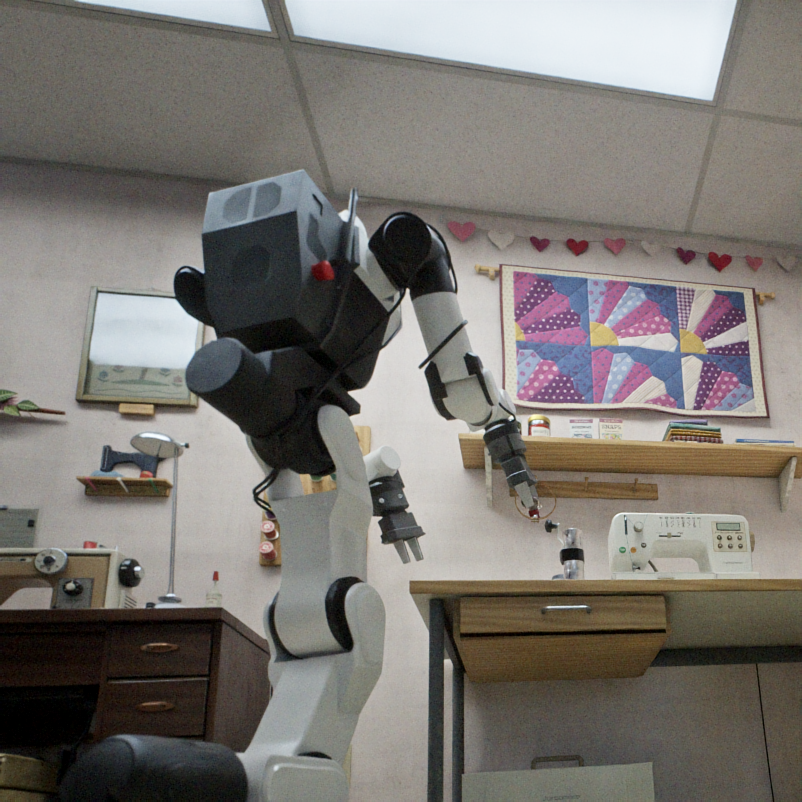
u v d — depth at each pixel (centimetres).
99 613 166.3
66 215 228.8
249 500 219.3
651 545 202.1
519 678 207.6
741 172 255.4
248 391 123.3
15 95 209.9
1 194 225.9
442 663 161.8
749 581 178.1
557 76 217.9
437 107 223.8
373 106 221.8
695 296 272.1
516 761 217.4
